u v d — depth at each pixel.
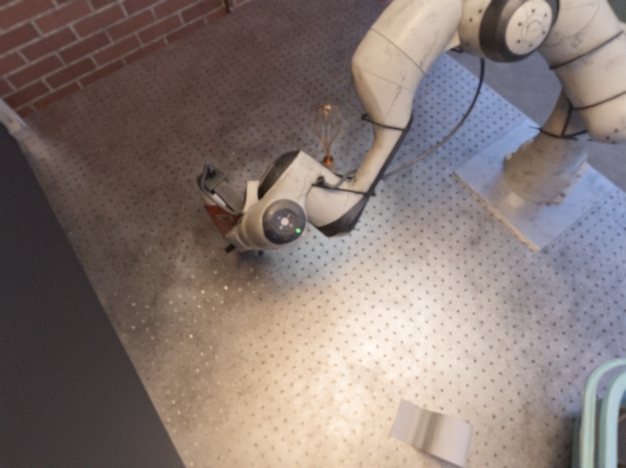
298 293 0.962
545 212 1.017
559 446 0.806
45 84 1.595
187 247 1.029
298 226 0.616
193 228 1.047
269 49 1.317
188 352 0.913
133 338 0.931
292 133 1.167
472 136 1.138
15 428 0.457
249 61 1.297
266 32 1.352
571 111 0.795
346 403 0.855
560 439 0.812
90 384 0.675
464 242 1.001
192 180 1.111
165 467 0.732
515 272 0.964
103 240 1.042
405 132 0.642
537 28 0.538
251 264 0.998
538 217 1.012
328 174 0.684
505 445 0.811
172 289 0.978
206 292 0.972
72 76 1.636
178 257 1.014
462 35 0.605
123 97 1.251
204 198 0.912
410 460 0.806
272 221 0.605
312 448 0.822
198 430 0.844
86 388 0.655
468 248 0.994
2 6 1.333
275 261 0.999
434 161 1.107
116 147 1.169
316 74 1.262
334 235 0.701
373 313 0.935
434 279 0.964
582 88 0.702
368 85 0.595
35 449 0.465
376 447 0.818
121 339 0.931
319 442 0.826
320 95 1.224
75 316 0.790
